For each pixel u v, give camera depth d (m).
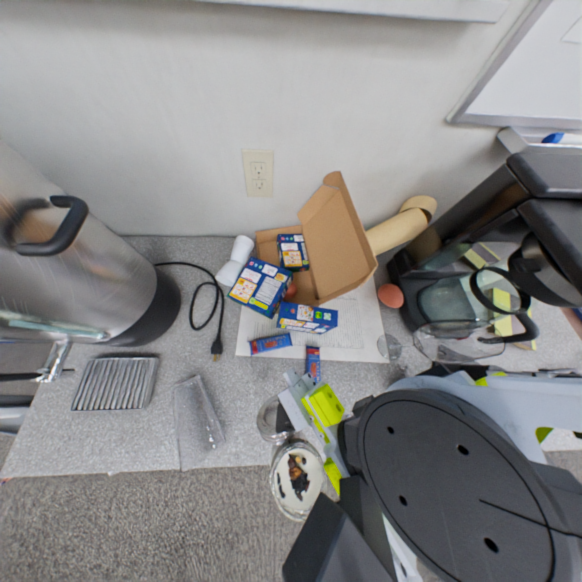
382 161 0.390
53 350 0.286
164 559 0.898
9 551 0.885
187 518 0.958
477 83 0.272
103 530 0.927
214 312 0.489
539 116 0.309
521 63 0.255
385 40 0.241
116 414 0.392
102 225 0.282
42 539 0.905
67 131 0.329
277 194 0.463
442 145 0.363
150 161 0.381
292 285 0.464
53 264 0.204
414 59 0.257
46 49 0.243
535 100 0.292
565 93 0.285
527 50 0.244
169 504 0.976
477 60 0.259
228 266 0.449
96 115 0.309
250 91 0.285
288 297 0.469
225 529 0.948
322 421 0.172
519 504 0.055
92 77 0.268
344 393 0.429
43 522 0.928
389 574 0.098
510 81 0.272
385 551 0.109
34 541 0.901
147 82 0.274
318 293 0.449
